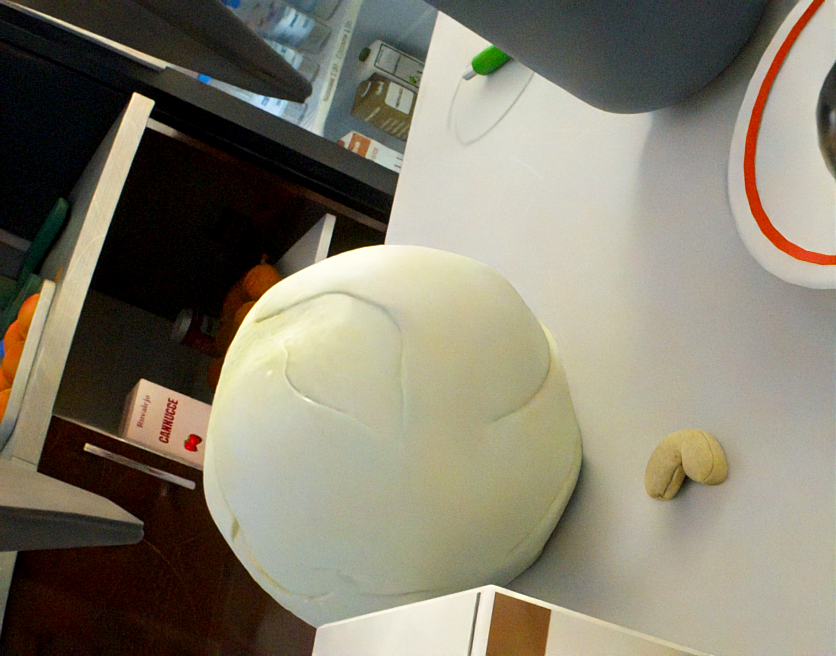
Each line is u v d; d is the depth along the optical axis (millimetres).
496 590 251
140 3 139
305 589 326
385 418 313
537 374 342
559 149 452
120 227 2031
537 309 423
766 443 312
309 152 1951
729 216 356
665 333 360
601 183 419
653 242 381
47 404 1520
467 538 327
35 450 1491
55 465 1530
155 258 2119
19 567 1454
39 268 1933
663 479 325
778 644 286
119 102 1800
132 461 1569
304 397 313
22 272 1913
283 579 326
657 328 364
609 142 425
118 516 169
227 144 1910
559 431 349
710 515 319
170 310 2277
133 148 1713
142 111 1740
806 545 290
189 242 2077
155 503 1621
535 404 338
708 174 371
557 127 460
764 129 332
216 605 1640
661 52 353
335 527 314
